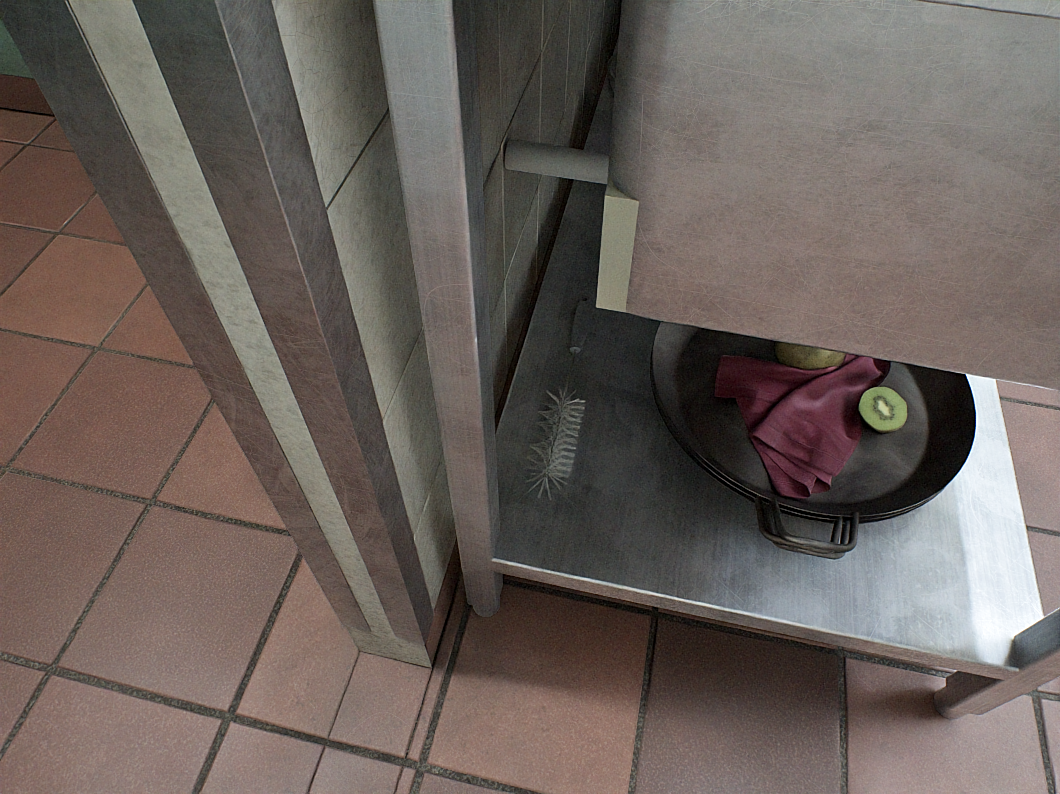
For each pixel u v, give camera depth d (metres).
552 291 1.070
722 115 0.394
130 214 0.368
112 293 1.325
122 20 0.282
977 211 0.406
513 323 1.069
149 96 0.308
